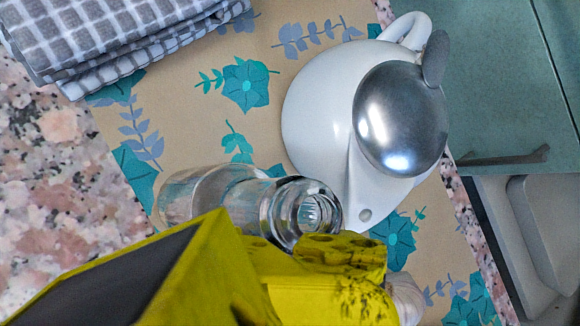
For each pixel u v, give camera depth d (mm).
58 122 270
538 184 860
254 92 326
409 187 263
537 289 847
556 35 553
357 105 247
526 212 790
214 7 258
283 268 84
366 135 246
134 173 287
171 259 53
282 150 334
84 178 275
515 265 824
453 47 683
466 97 705
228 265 60
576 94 565
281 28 339
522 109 635
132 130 288
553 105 596
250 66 324
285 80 338
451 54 692
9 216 257
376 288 80
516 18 585
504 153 693
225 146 315
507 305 432
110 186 281
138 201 288
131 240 285
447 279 399
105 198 280
